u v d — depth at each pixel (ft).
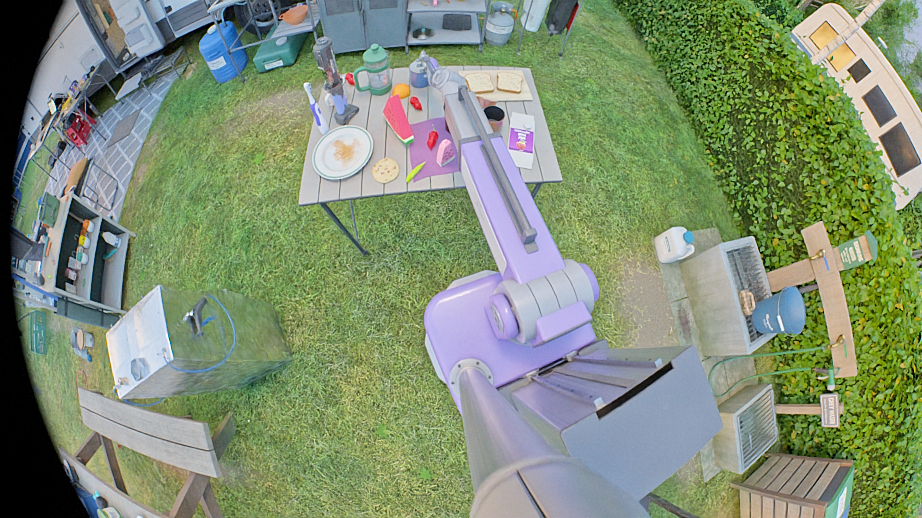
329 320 3.936
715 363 5.710
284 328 3.596
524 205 1.766
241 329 2.437
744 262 5.295
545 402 1.297
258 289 3.578
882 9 23.501
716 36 6.507
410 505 3.183
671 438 0.981
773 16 4.678
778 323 4.184
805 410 4.174
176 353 1.131
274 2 4.587
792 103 4.691
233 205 3.823
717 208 7.314
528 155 3.318
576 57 8.091
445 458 3.709
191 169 3.509
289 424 3.037
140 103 2.850
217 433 2.046
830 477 2.829
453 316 1.890
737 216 7.067
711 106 7.260
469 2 5.760
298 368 3.445
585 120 7.088
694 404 1.064
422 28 6.071
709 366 5.638
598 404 1.002
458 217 5.212
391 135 2.937
